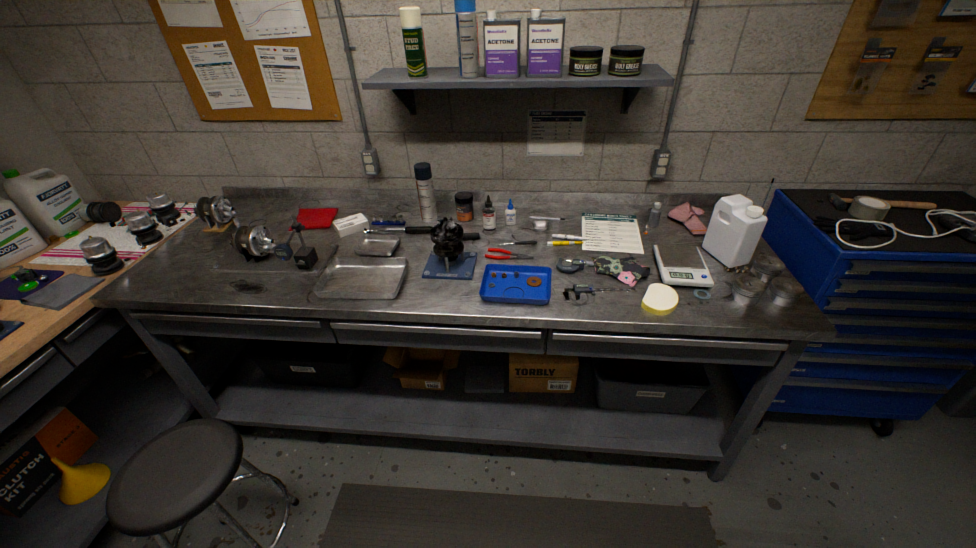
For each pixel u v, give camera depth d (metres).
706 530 1.559
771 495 1.656
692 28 1.353
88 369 2.002
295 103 1.637
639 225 1.604
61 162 1.859
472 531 1.581
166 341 1.548
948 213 1.377
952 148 1.513
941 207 1.484
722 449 1.598
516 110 1.583
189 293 1.349
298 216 1.735
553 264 1.415
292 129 1.719
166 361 1.566
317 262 1.449
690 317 1.185
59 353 1.328
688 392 1.625
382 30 1.462
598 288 1.298
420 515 1.634
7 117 1.664
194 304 1.310
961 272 1.266
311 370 1.819
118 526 1.074
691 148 1.605
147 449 1.232
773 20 1.333
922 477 1.693
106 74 1.655
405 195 1.824
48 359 1.276
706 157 1.621
